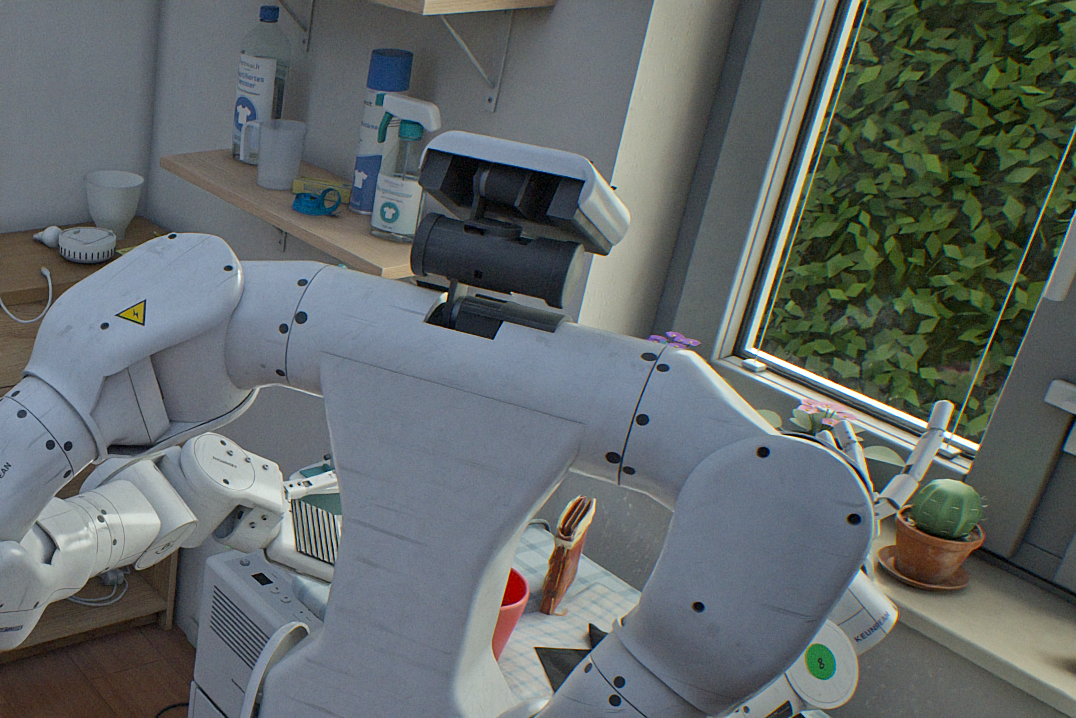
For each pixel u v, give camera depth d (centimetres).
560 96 171.5
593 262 172.0
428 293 96.2
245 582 226.9
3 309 237.9
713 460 82.2
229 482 126.6
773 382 167.6
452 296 94.5
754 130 161.7
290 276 100.1
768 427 84.6
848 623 109.9
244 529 130.1
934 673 140.4
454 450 93.6
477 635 100.0
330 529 136.1
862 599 109.9
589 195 85.7
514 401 90.2
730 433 83.2
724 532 81.7
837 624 110.2
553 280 89.2
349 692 104.0
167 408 106.8
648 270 177.5
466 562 95.3
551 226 90.8
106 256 246.9
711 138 169.2
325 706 105.7
